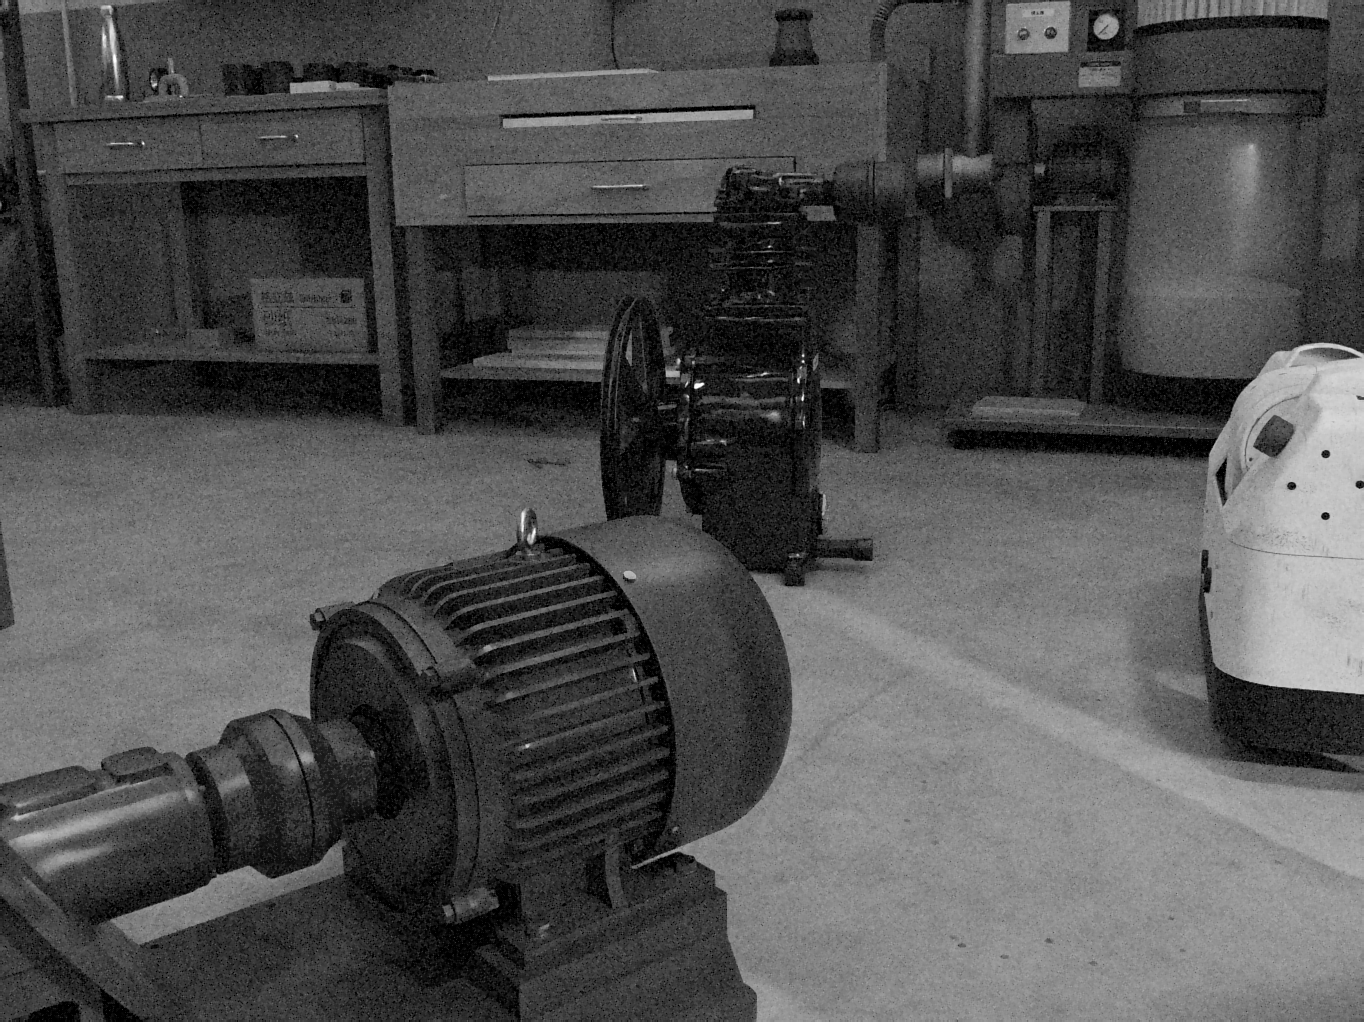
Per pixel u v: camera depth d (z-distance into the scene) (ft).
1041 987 3.287
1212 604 4.710
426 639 2.830
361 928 3.216
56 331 13.469
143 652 5.868
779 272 6.733
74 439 11.261
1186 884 3.757
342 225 13.370
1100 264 10.296
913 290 11.522
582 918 3.006
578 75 10.298
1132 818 4.161
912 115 10.487
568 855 2.972
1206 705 5.054
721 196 6.623
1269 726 4.271
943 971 3.365
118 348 12.706
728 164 9.740
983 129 10.679
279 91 11.312
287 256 13.643
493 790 2.773
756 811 4.264
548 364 11.155
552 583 3.084
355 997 2.935
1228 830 4.067
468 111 10.321
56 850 2.440
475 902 2.873
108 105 11.531
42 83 14.080
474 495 8.851
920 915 3.630
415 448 10.550
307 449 10.595
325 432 11.354
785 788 4.425
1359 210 10.568
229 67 11.367
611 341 6.651
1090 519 7.920
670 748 3.076
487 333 12.990
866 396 9.931
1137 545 7.328
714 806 3.168
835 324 12.079
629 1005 2.983
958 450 10.076
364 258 13.379
